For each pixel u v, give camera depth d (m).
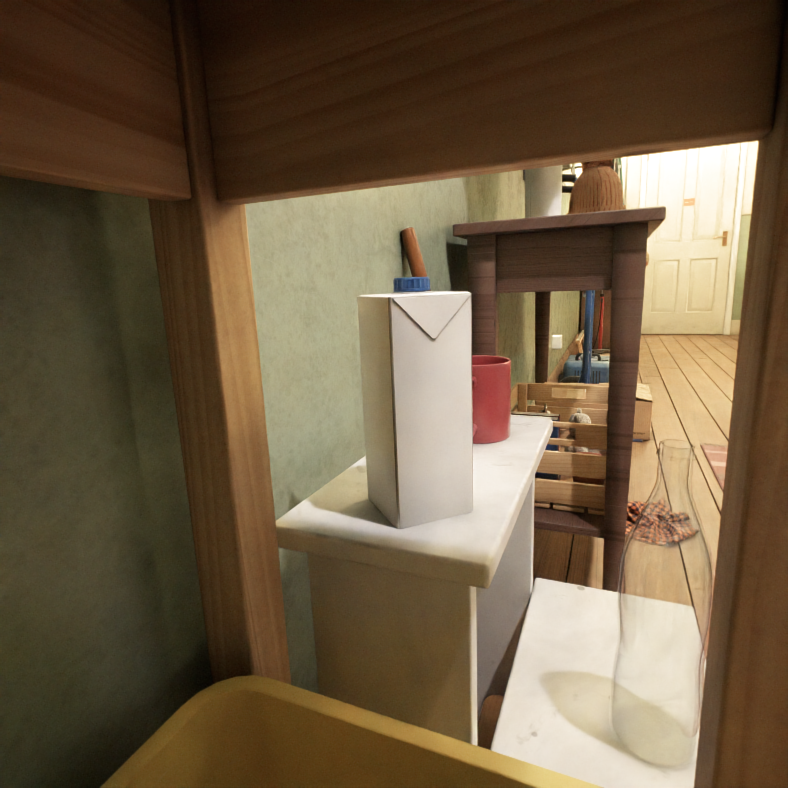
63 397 0.309
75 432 0.317
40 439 0.298
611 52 0.226
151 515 0.373
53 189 0.298
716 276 5.387
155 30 0.283
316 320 0.568
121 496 0.349
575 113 0.236
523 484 0.493
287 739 0.339
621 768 0.466
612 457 0.954
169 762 0.308
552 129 0.242
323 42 0.277
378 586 0.426
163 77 0.290
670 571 1.199
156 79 0.286
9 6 0.216
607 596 0.715
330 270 0.590
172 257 0.330
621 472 0.954
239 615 0.375
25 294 0.286
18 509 0.288
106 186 0.265
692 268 5.463
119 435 0.345
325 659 0.468
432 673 0.423
